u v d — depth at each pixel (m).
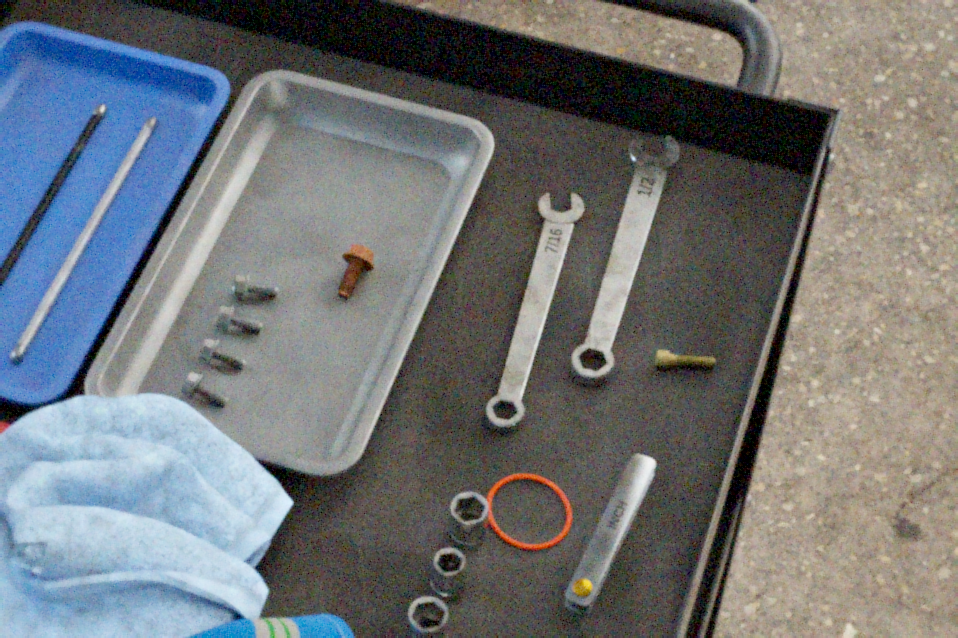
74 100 1.157
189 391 1.012
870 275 2.136
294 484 1.012
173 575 0.897
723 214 1.126
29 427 0.954
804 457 1.996
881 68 2.318
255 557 0.945
